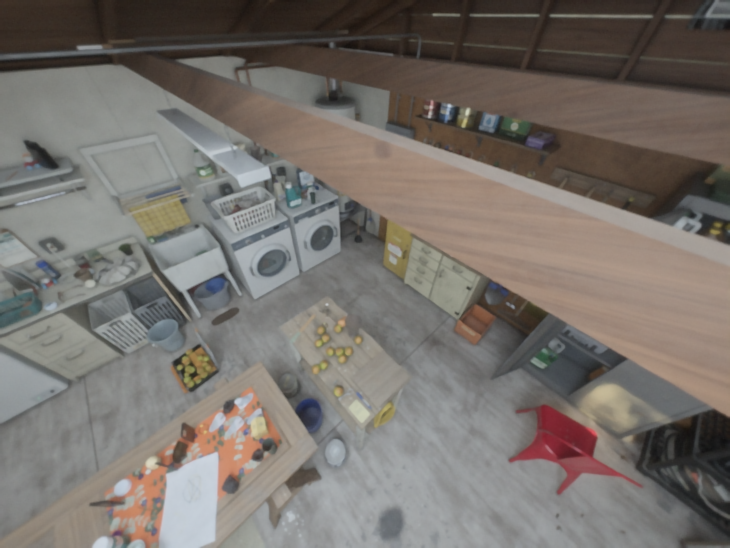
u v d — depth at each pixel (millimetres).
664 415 1910
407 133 2813
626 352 303
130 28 1748
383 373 1847
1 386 2153
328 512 1919
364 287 3500
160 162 2537
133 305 2686
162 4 1572
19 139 1908
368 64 1371
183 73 1006
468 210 369
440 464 2127
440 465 2122
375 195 503
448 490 2011
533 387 2570
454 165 355
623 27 1561
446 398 2493
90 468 2098
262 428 1569
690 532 1854
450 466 2118
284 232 3051
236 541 1811
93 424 2322
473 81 1048
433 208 413
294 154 661
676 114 720
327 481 2047
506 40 1988
